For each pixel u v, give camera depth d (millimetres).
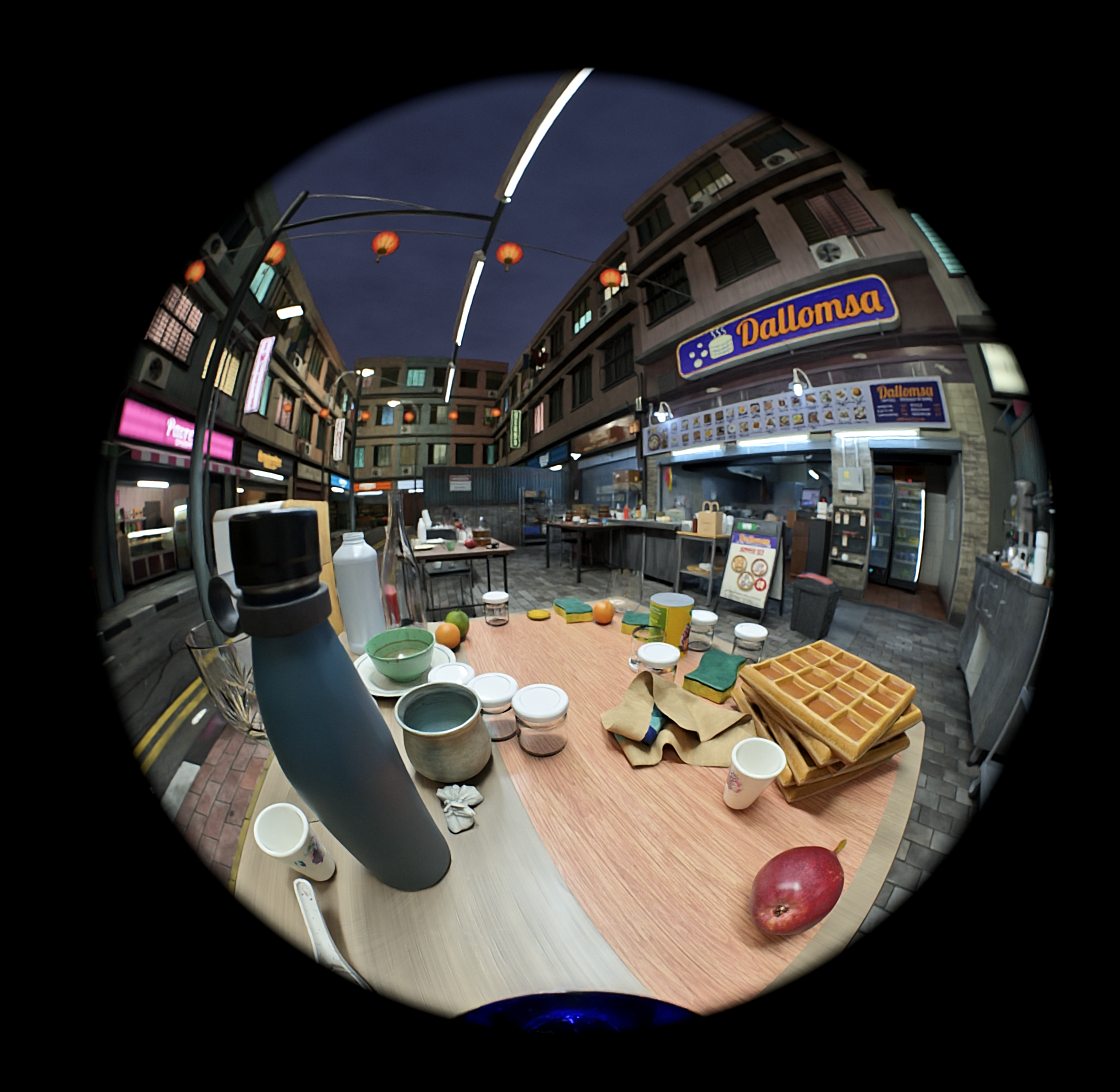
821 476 6440
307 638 82
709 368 4218
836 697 181
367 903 59
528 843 153
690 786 204
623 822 173
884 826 66
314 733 71
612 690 385
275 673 67
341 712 85
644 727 260
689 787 203
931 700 652
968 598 1085
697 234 3465
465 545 1794
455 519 3463
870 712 142
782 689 217
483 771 231
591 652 504
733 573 2564
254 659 65
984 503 840
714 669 375
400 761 115
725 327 3651
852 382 2236
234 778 359
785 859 74
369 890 71
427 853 102
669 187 3286
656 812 180
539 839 157
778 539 2175
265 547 66
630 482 6448
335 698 85
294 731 66
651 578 4179
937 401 1143
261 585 65
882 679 169
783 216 1736
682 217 3533
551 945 62
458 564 2745
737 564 2540
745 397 3923
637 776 227
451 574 2493
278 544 70
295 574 78
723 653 419
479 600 3133
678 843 143
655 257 4612
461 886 102
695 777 214
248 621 62
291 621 74
